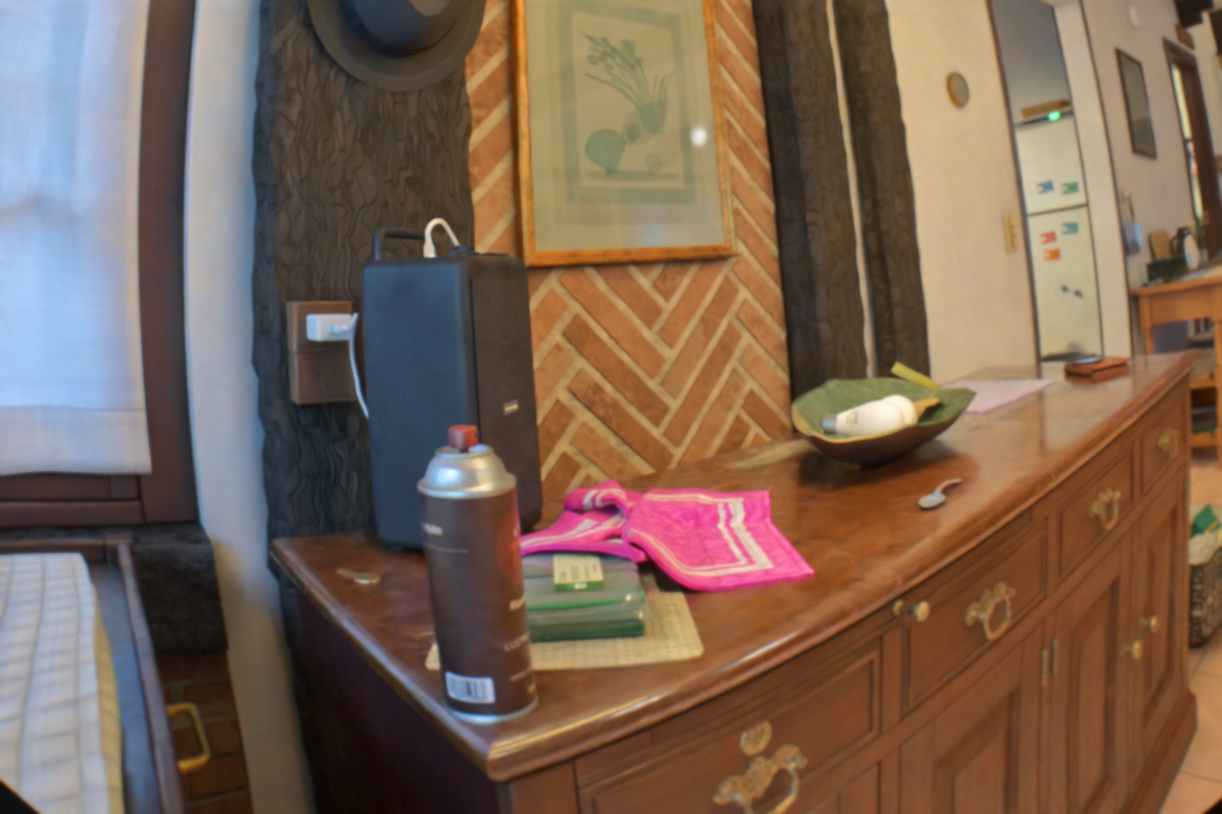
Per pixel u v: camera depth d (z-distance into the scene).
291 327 0.840
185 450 0.900
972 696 0.618
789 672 0.489
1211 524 1.541
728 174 1.495
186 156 0.996
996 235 2.164
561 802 0.359
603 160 1.339
